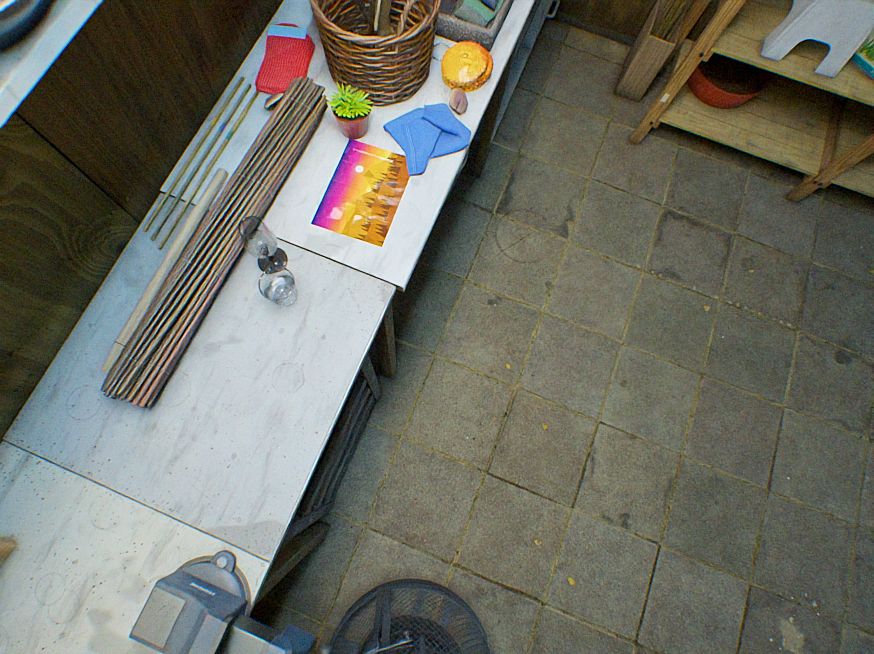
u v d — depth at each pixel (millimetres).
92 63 790
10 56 411
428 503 1794
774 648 1704
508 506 1801
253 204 975
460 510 1791
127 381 853
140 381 864
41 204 801
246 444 920
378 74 1038
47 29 420
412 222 1057
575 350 1979
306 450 922
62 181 822
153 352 885
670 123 2094
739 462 1880
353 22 1207
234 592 833
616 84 2367
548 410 1907
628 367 1969
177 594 757
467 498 1804
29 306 854
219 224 955
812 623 1731
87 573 851
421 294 2020
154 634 738
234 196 956
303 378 960
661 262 2107
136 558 861
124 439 913
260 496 895
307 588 1697
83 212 888
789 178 2255
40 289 863
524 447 1864
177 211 1049
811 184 2093
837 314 2072
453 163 1103
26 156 746
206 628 688
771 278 2106
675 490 1841
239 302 998
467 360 1950
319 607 1682
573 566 1752
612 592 1733
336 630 1626
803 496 1854
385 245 1040
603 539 1782
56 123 771
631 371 1965
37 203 793
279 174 1015
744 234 2161
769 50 1699
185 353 964
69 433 912
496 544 1763
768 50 1698
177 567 860
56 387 935
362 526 1762
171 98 986
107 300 987
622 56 2416
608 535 1786
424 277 2042
